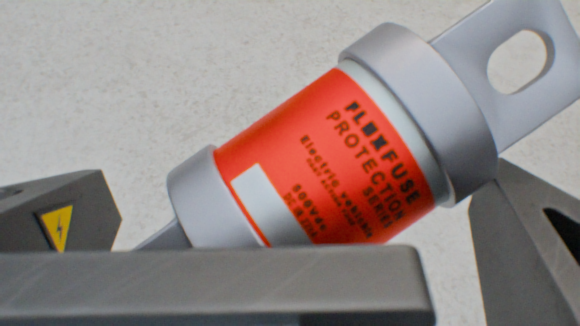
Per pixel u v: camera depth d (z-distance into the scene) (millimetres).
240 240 73
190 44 466
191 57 455
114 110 407
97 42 454
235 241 73
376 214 77
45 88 413
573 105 473
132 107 411
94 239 92
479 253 97
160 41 464
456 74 73
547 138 443
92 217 91
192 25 483
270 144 78
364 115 75
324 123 77
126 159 379
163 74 438
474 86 79
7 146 374
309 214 75
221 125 410
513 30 79
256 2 516
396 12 533
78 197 86
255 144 80
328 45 487
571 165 426
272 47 476
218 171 78
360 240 79
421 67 74
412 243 362
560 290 66
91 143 384
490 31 78
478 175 79
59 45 446
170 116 410
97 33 461
